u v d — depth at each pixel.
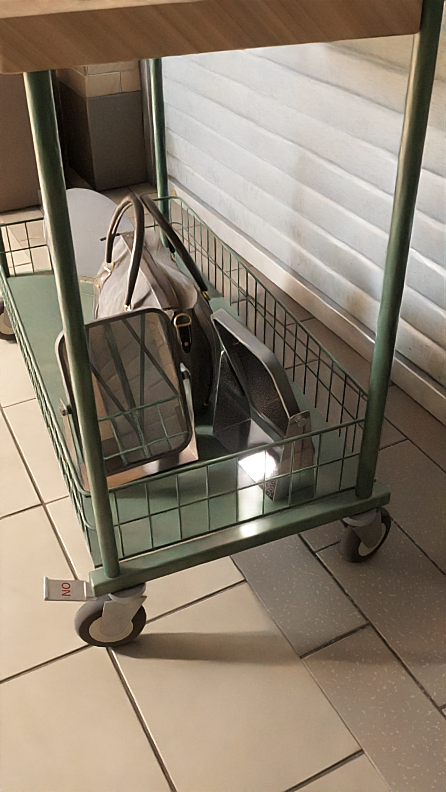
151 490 1.051
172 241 1.088
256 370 1.006
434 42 0.679
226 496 1.040
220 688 0.973
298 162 1.626
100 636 0.995
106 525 0.874
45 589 0.932
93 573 0.937
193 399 1.153
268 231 1.844
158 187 1.606
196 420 1.178
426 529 1.196
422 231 1.322
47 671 0.995
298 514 1.017
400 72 1.255
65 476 1.076
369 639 1.031
